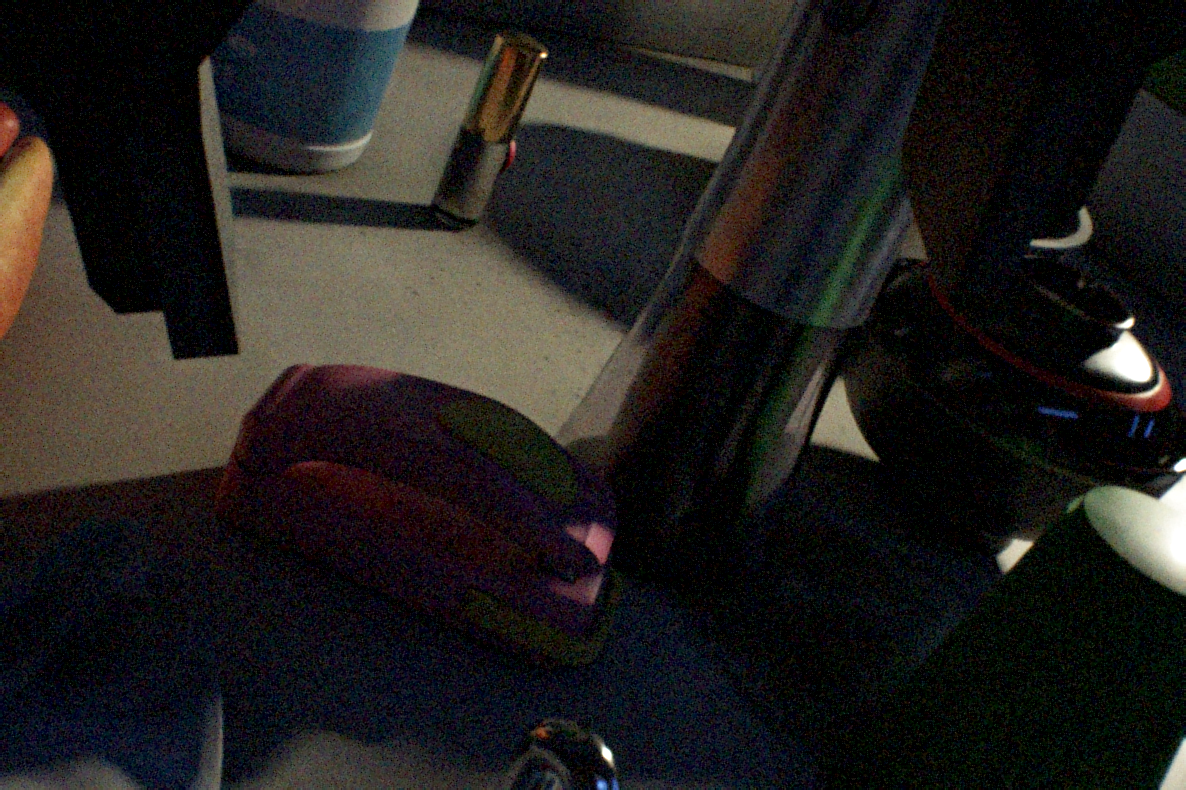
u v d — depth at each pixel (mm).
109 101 144
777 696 513
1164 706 435
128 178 162
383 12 646
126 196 164
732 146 505
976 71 180
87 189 163
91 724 383
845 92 471
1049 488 577
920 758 460
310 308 593
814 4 475
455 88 811
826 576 579
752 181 493
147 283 176
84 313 537
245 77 646
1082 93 167
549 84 865
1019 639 443
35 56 141
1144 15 156
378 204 679
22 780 359
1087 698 434
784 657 530
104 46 141
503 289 661
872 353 600
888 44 463
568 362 633
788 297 498
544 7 917
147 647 398
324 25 637
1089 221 814
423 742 438
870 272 502
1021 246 187
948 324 593
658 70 949
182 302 173
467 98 807
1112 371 594
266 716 424
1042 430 576
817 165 481
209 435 510
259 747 414
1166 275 950
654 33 965
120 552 442
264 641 446
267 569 470
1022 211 182
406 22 664
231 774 404
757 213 493
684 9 965
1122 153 969
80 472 473
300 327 580
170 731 388
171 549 461
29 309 527
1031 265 627
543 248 705
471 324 628
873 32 463
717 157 872
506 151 676
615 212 764
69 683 391
